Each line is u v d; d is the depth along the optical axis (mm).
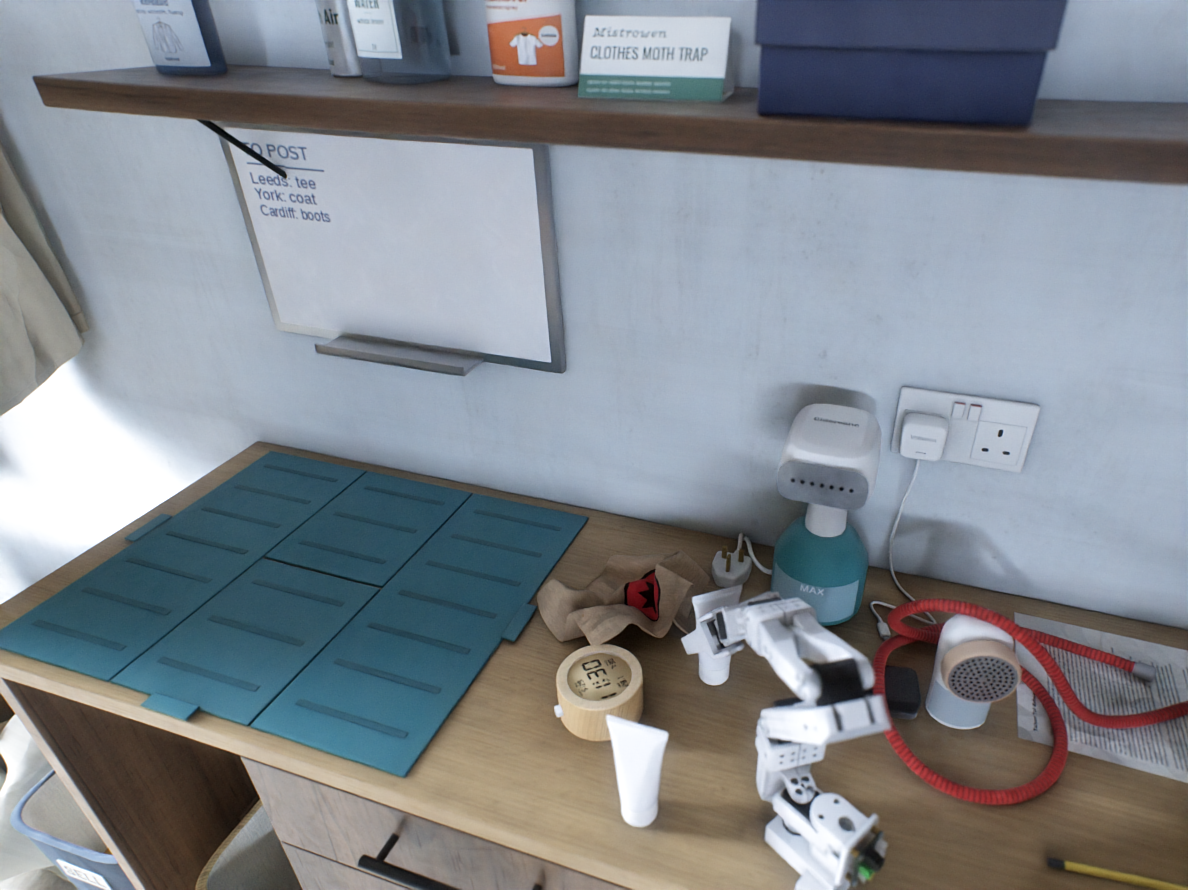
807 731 533
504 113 638
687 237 852
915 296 805
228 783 1298
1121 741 767
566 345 976
